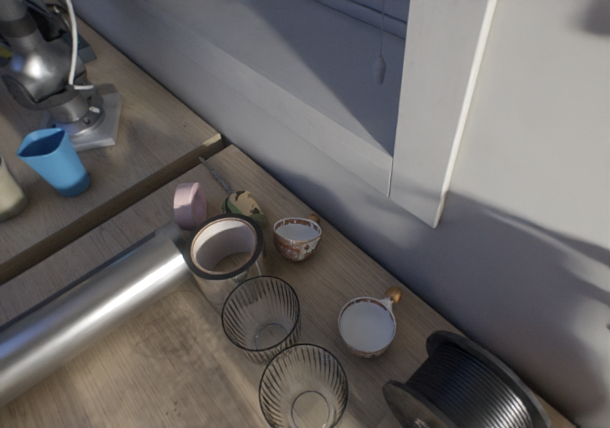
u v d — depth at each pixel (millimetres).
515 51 261
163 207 662
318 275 558
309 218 596
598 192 272
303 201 667
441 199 386
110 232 639
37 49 670
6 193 647
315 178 584
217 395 473
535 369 438
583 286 326
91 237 636
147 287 494
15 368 441
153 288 499
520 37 253
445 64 296
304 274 561
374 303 490
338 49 538
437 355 378
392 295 489
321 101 473
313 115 474
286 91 491
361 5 566
